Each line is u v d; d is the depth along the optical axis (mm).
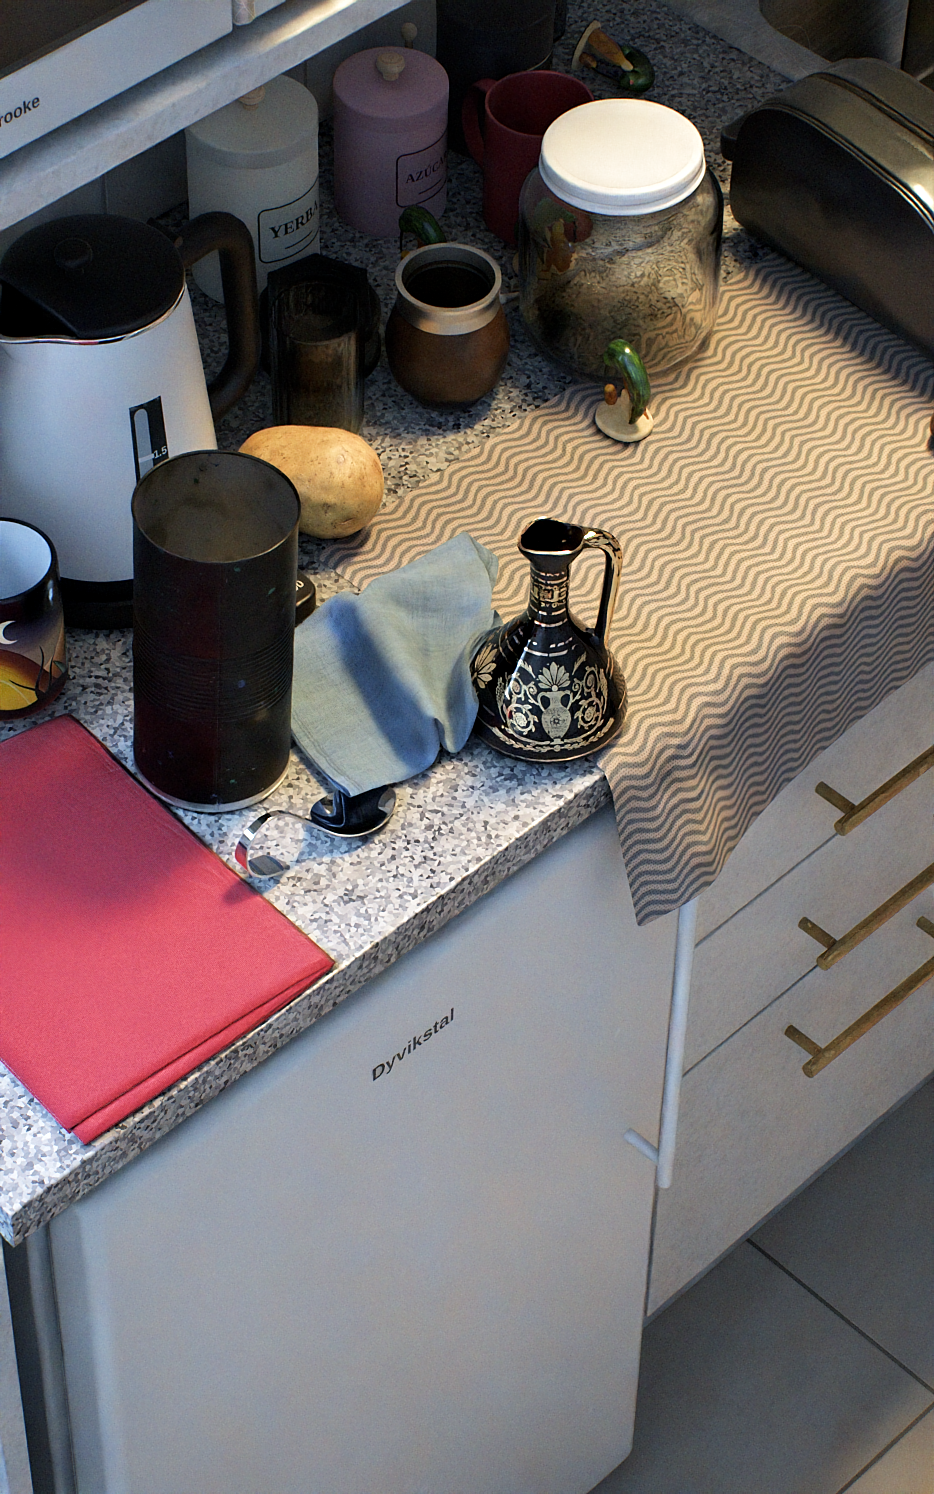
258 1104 2119
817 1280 3049
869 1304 3033
